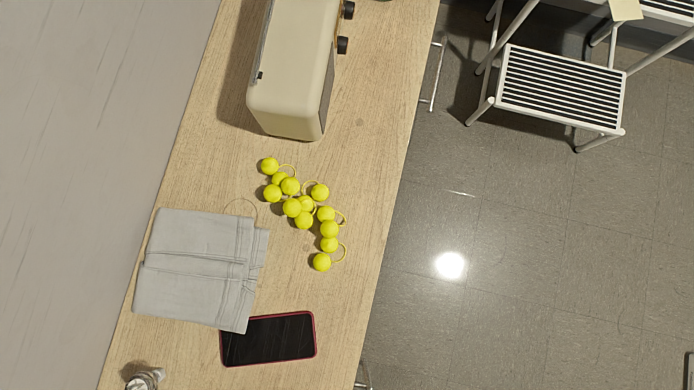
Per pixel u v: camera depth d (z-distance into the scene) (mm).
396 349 1134
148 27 476
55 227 402
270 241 586
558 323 1151
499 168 1224
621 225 1200
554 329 1148
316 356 560
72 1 354
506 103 1030
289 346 553
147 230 586
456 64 1278
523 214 1202
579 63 1048
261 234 579
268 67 476
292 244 585
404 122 618
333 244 557
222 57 632
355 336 565
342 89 626
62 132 381
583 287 1168
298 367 558
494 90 1265
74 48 370
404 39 641
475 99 1260
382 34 642
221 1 649
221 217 574
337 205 596
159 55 514
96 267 488
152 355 558
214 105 619
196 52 613
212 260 568
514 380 1124
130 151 502
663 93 1272
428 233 1189
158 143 566
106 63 419
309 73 475
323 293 575
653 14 842
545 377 1126
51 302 421
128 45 448
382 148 611
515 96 1030
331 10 492
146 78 498
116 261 530
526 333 1145
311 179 602
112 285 534
